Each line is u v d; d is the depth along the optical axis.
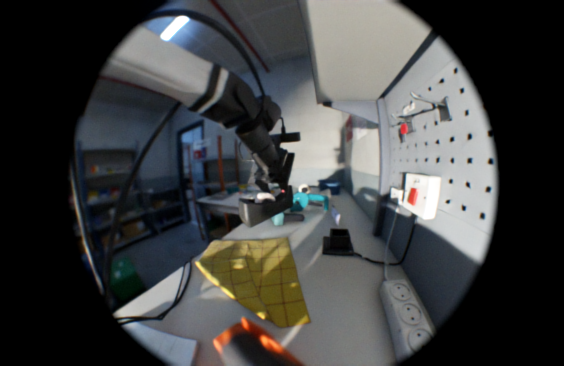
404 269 0.215
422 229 0.186
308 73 1.274
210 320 0.148
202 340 0.105
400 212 0.288
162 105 1.781
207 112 0.166
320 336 0.127
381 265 0.263
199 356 0.075
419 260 0.172
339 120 1.281
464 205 0.087
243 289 0.237
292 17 0.658
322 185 1.085
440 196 0.143
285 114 1.458
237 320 0.160
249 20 0.663
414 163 0.227
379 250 0.326
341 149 1.330
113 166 1.184
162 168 2.211
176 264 1.177
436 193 0.149
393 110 0.287
